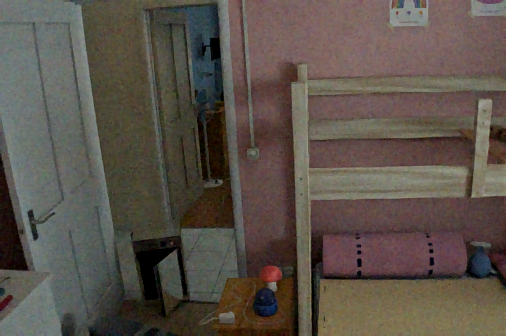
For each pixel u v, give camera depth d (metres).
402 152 2.586
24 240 1.984
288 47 2.479
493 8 2.296
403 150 2.582
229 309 2.143
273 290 2.273
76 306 2.438
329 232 2.783
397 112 2.522
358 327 2.070
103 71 3.906
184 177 4.688
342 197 1.664
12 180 1.898
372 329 2.047
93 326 2.092
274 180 2.719
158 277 2.771
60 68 2.371
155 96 4.006
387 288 2.370
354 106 2.538
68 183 2.405
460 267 2.392
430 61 2.419
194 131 4.962
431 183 1.613
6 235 2.236
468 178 1.593
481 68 2.398
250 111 2.597
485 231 2.676
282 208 2.767
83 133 2.642
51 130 2.241
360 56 2.452
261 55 2.507
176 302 2.987
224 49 2.505
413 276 2.463
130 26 3.764
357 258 2.447
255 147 2.669
